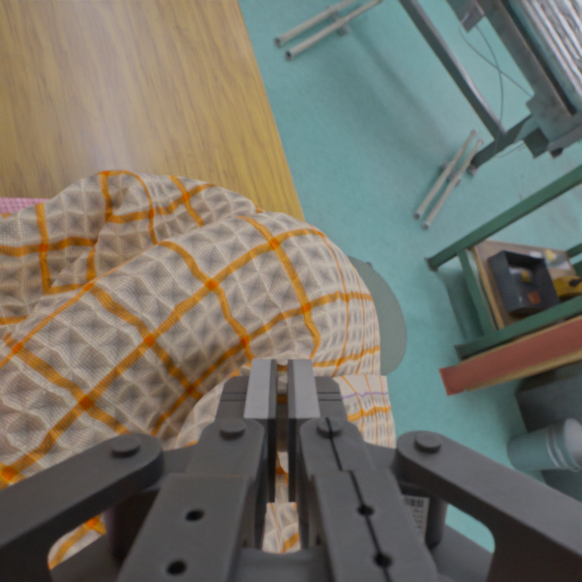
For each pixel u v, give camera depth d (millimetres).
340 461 85
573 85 1494
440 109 2552
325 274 145
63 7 191
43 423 111
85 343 116
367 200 1885
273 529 128
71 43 189
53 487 75
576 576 68
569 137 1582
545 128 1602
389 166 2062
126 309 121
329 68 1999
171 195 166
